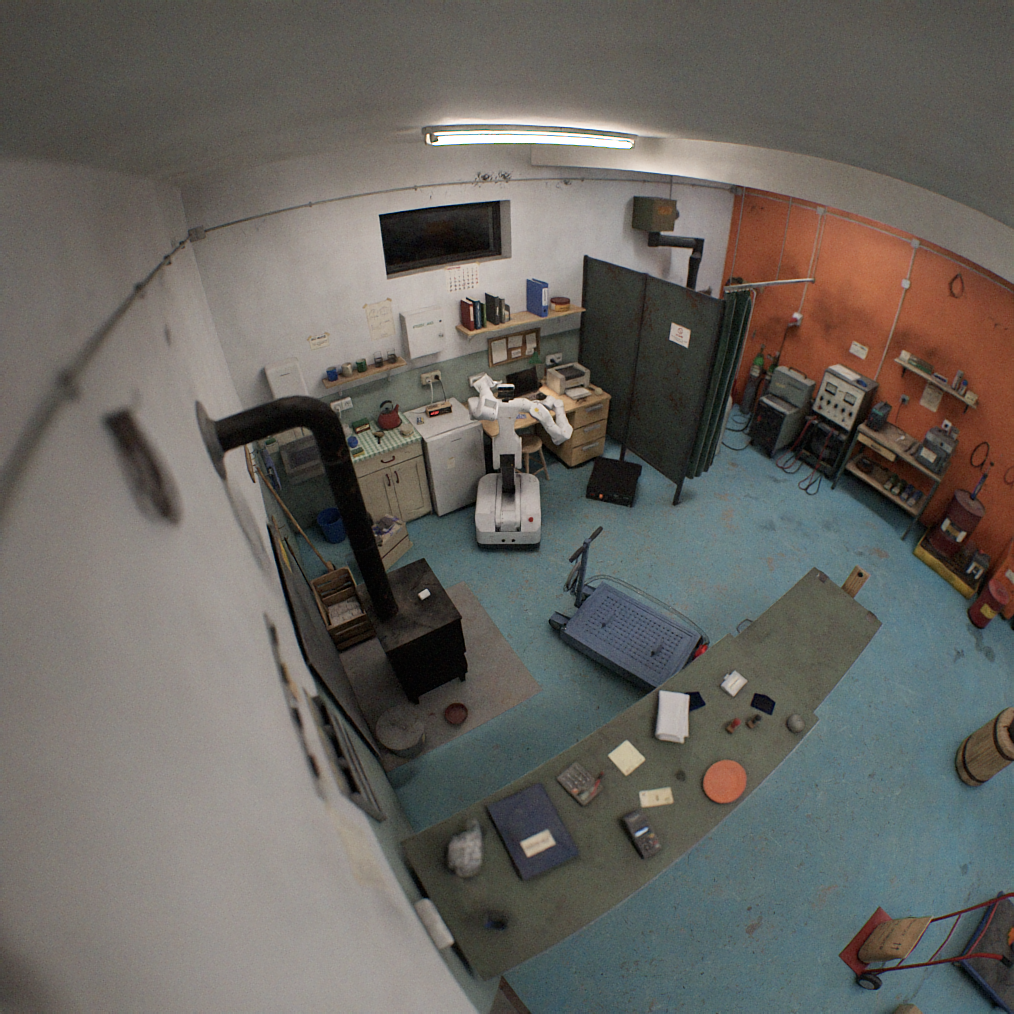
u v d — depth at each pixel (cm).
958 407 311.7
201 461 120.6
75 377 43.2
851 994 101.9
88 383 51.6
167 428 92.9
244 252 252.6
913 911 129.9
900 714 239.7
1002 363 253.5
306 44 34.4
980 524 317.9
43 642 26.2
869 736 233.5
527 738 260.6
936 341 310.7
